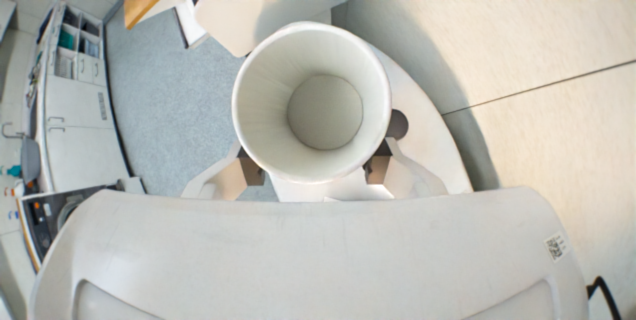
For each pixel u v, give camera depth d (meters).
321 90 0.125
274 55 0.084
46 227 0.473
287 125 0.129
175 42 1.388
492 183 0.482
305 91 0.127
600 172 0.110
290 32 0.072
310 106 0.128
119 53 1.470
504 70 0.276
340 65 0.102
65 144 0.819
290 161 0.094
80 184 0.877
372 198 0.411
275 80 0.102
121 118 1.483
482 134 0.448
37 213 0.437
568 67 0.129
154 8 0.365
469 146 0.536
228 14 0.409
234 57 1.342
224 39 0.490
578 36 0.085
